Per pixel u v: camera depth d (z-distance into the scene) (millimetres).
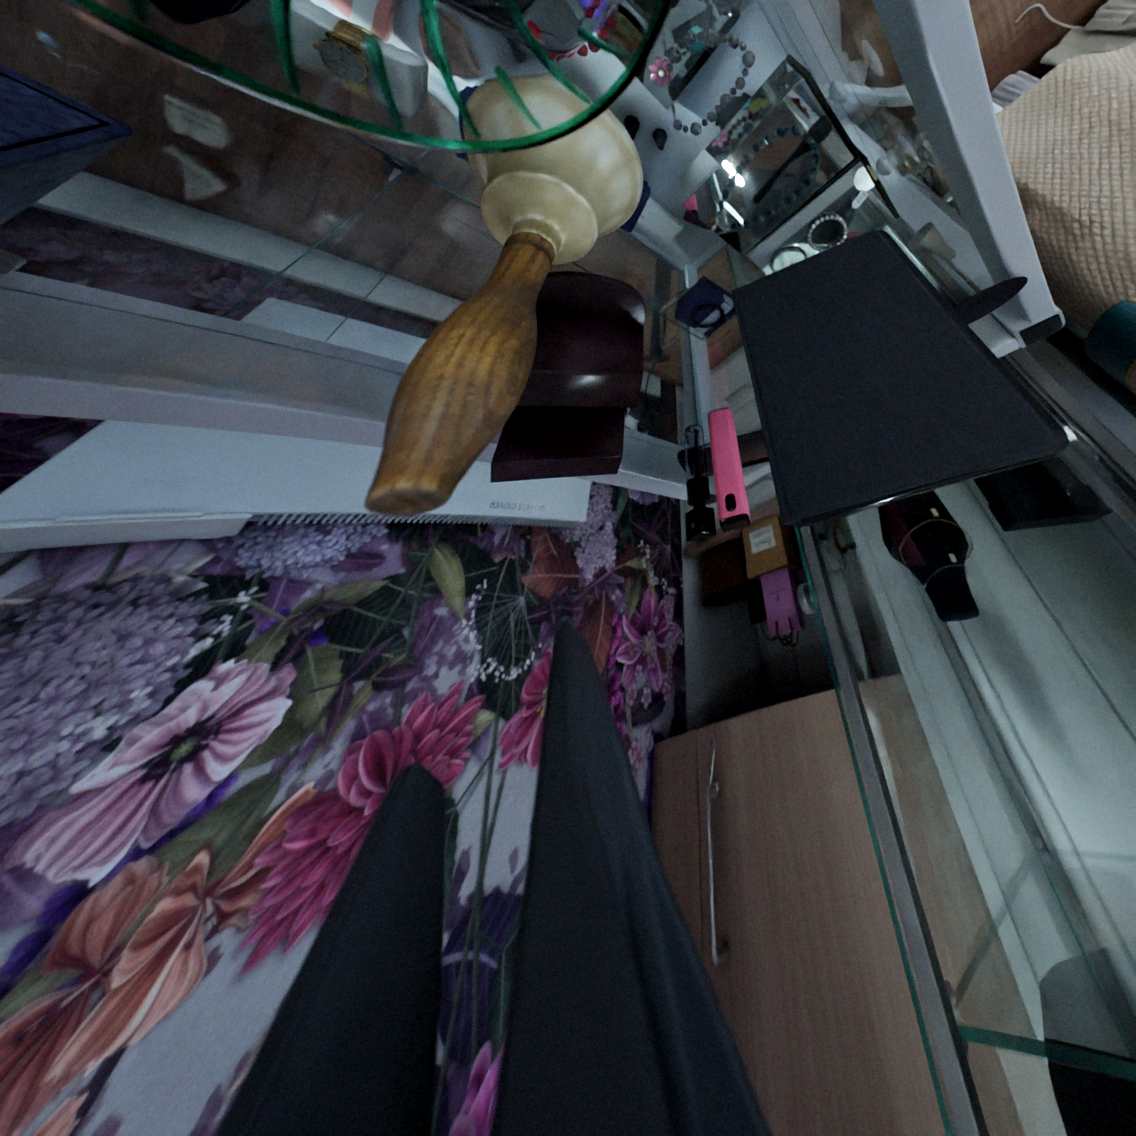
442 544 953
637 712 1051
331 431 303
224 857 670
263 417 281
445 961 741
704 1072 77
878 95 921
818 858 744
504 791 844
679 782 962
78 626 690
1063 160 506
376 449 901
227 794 688
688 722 1125
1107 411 691
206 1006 635
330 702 766
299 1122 70
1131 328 381
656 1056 66
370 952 79
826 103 395
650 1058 53
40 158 150
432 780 95
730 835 851
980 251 340
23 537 671
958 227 464
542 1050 56
